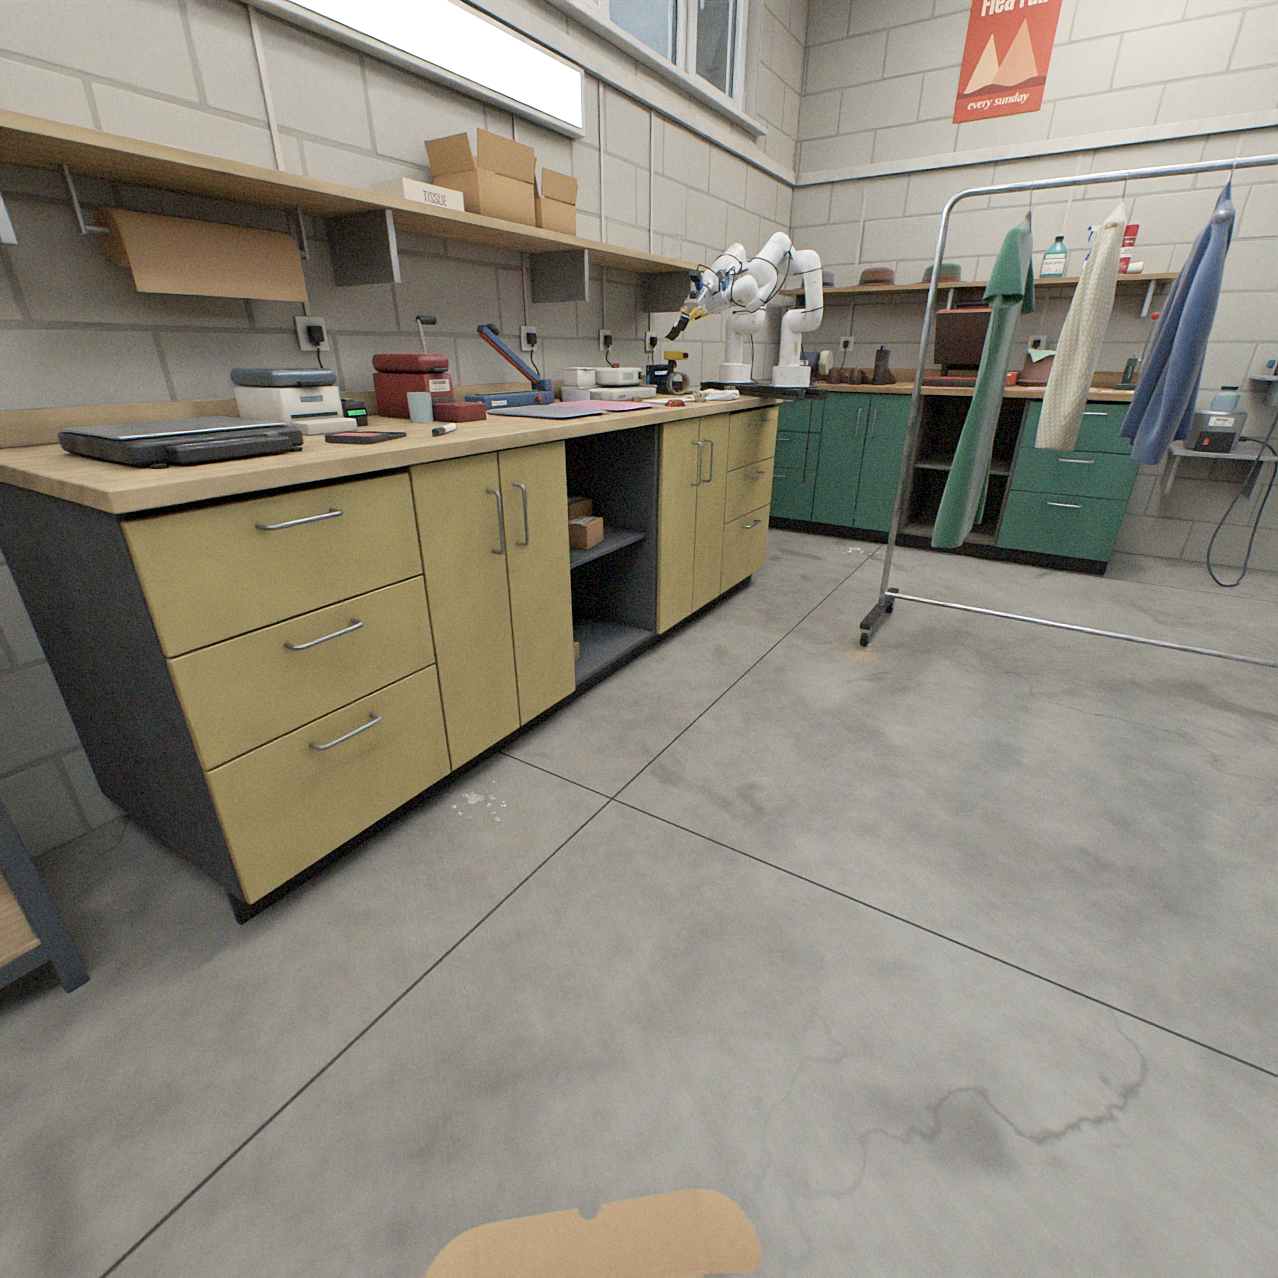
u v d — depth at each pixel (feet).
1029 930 4.332
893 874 4.792
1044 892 4.636
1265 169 9.843
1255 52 9.509
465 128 6.621
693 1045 3.610
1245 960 4.123
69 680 4.550
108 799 5.240
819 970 4.049
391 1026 3.707
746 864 4.881
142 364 4.793
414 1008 3.808
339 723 4.382
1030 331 12.047
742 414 8.658
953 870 4.830
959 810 5.461
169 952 4.157
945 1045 3.614
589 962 4.097
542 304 8.086
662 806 5.499
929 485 13.836
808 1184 3.010
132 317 4.682
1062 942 4.245
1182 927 4.358
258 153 5.120
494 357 7.623
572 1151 3.131
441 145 5.963
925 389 11.408
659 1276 2.217
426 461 4.449
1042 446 6.612
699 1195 2.298
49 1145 3.149
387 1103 3.329
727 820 5.337
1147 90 10.217
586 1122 3.249
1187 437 6.148
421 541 4.625
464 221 5.782
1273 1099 3.357
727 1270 2.229
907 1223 2.876
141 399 4.835
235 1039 3.635
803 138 12.932
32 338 4.265
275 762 4.048
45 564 3.945
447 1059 3.535
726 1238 2.255
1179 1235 2.840
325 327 5.868
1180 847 5.060
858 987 3.941
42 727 4.767
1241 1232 2.850
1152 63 10.088
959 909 4.493
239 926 4.346
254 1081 3.427
